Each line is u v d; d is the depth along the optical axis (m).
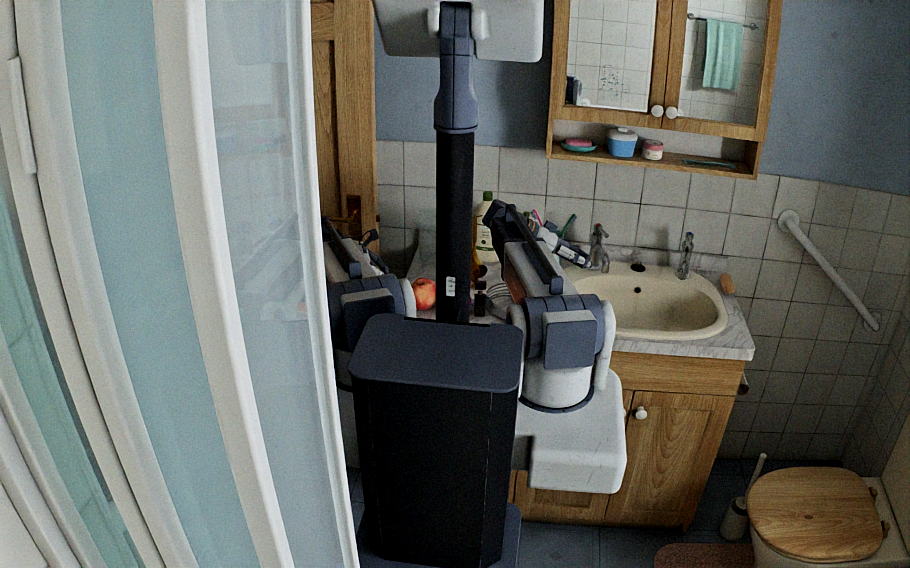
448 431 0.907
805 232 2.047
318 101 1.917
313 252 0.455
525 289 1.214
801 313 2.195
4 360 0.310
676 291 2.070
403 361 0.909
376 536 1.062
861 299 2.129
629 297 2.117
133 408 0.309
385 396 0.892
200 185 0.233
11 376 0.316
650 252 2.150
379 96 2.046
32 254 0.260
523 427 1.123
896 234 1.986
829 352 2.254
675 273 2.093
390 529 1.030
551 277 1.159
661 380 1.880
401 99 2.042
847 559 1.555
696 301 2.036
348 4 1.744
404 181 2.171
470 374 0.886
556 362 1.100
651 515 2.158
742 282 2.174
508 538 1.120
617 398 1.190
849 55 1.738
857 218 1.988
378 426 0.921
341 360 1.183
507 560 1.078
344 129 1.933
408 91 2.027
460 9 0.813
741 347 1.764
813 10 1.696
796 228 1.976
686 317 2.073
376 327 0.978
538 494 2.175
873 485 1.824
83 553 0.384
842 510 1.684
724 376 1.845
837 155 1.905
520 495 2.179
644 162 1.901
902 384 2.053
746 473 2.480
